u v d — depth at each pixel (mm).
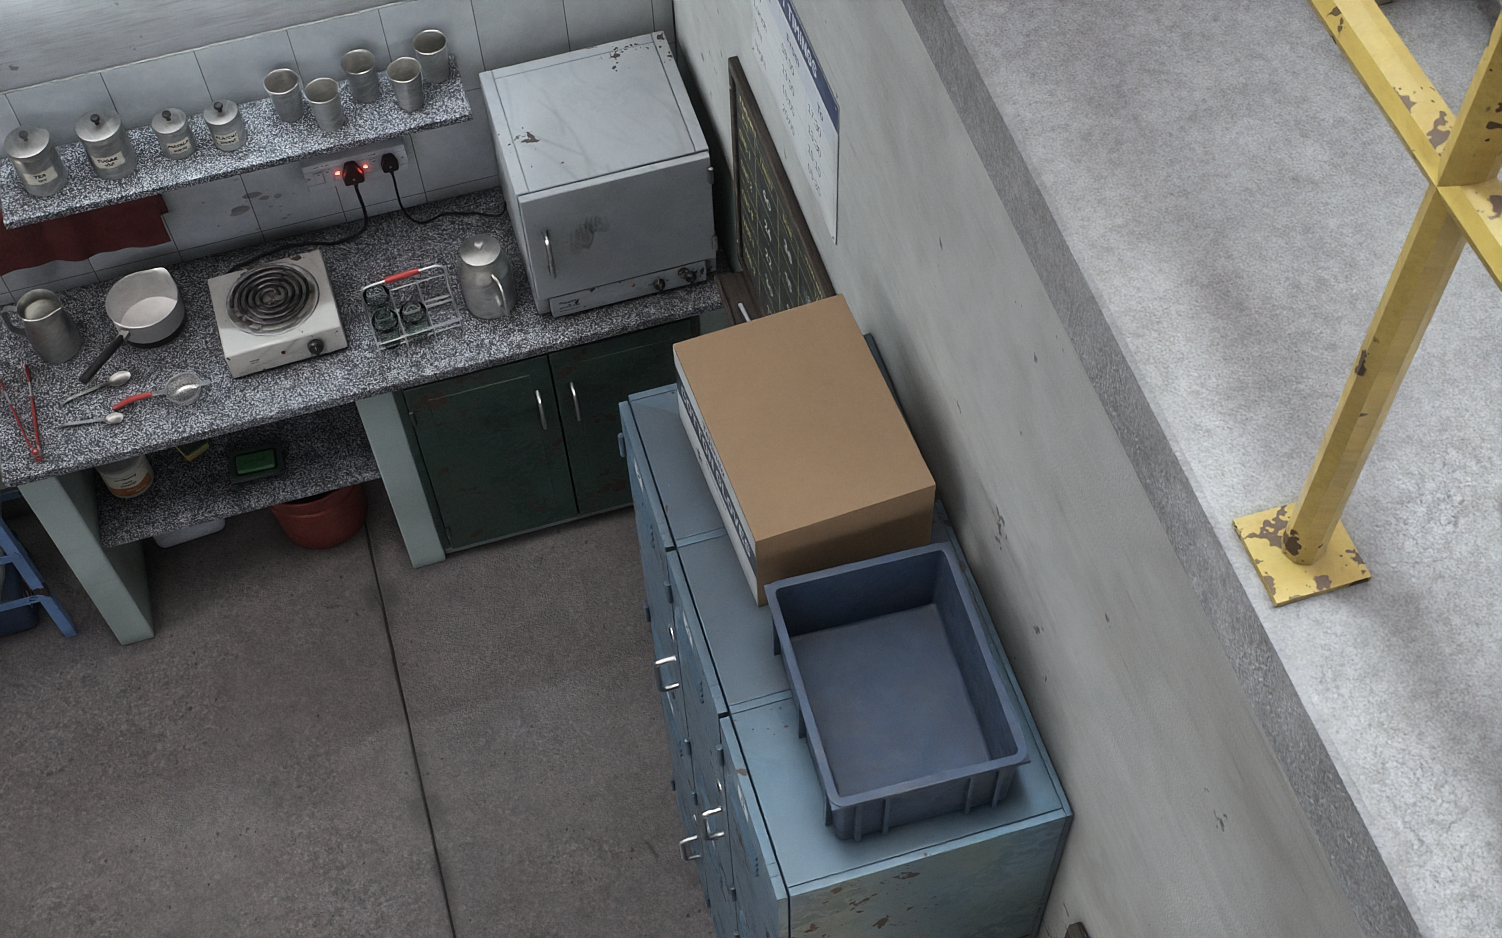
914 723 2760
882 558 2736
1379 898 1560
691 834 4283
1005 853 2731
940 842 2662
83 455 4232
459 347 4354
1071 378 2189
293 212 4499
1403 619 1644
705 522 2969
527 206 4030
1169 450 1767
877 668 2812
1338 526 1689
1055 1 2079
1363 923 1606
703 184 4131
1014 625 2739
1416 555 1679
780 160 3541
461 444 4589
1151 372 1800
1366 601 1656
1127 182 1931
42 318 4249
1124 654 2264
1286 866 1919
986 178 2311
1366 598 1657
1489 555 1676
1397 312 1369
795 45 3152
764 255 3906
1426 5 2052
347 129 4117
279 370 4340
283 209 4481
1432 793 1556
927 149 2537
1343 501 1586
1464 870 1519
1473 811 1545
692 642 2906
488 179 4593
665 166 4053
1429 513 1702
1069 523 2345
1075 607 2413
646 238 4226
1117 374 1853
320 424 4746
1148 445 1819
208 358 4367
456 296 4437
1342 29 1340
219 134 4051
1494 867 1519
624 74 4204
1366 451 1522
